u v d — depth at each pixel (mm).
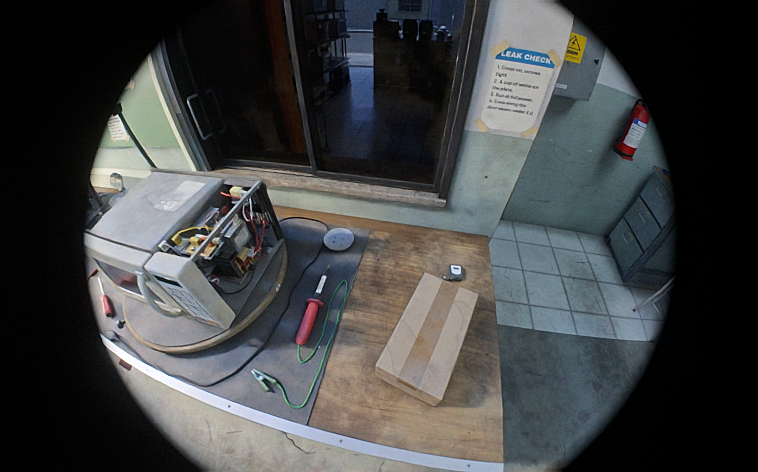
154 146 964
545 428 1220
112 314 698
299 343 656
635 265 1774
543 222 2316
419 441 529
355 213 1041
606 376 1386
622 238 1958
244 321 676
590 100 1519
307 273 844
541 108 630
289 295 777
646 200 1707
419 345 598
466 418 561
